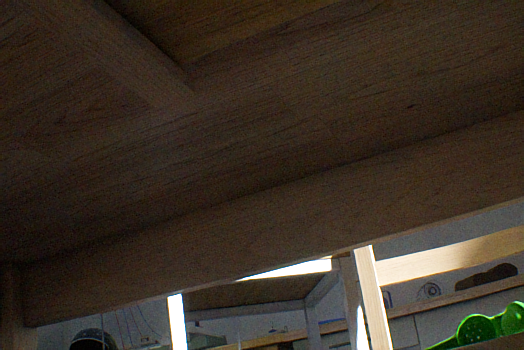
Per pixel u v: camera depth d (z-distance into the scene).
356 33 0.533
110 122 0.613
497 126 0.723
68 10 0.294
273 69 0.569
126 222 0.876
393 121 0.702
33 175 0.695
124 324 3.302
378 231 0.748
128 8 0.324
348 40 0.541
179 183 0.777
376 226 0.751
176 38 0.355
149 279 0.868
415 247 2.760
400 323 2.123
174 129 0.647
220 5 0.334
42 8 0.289
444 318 2.062
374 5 0.498
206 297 1.266
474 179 0.715
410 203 0.741
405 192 0.748
